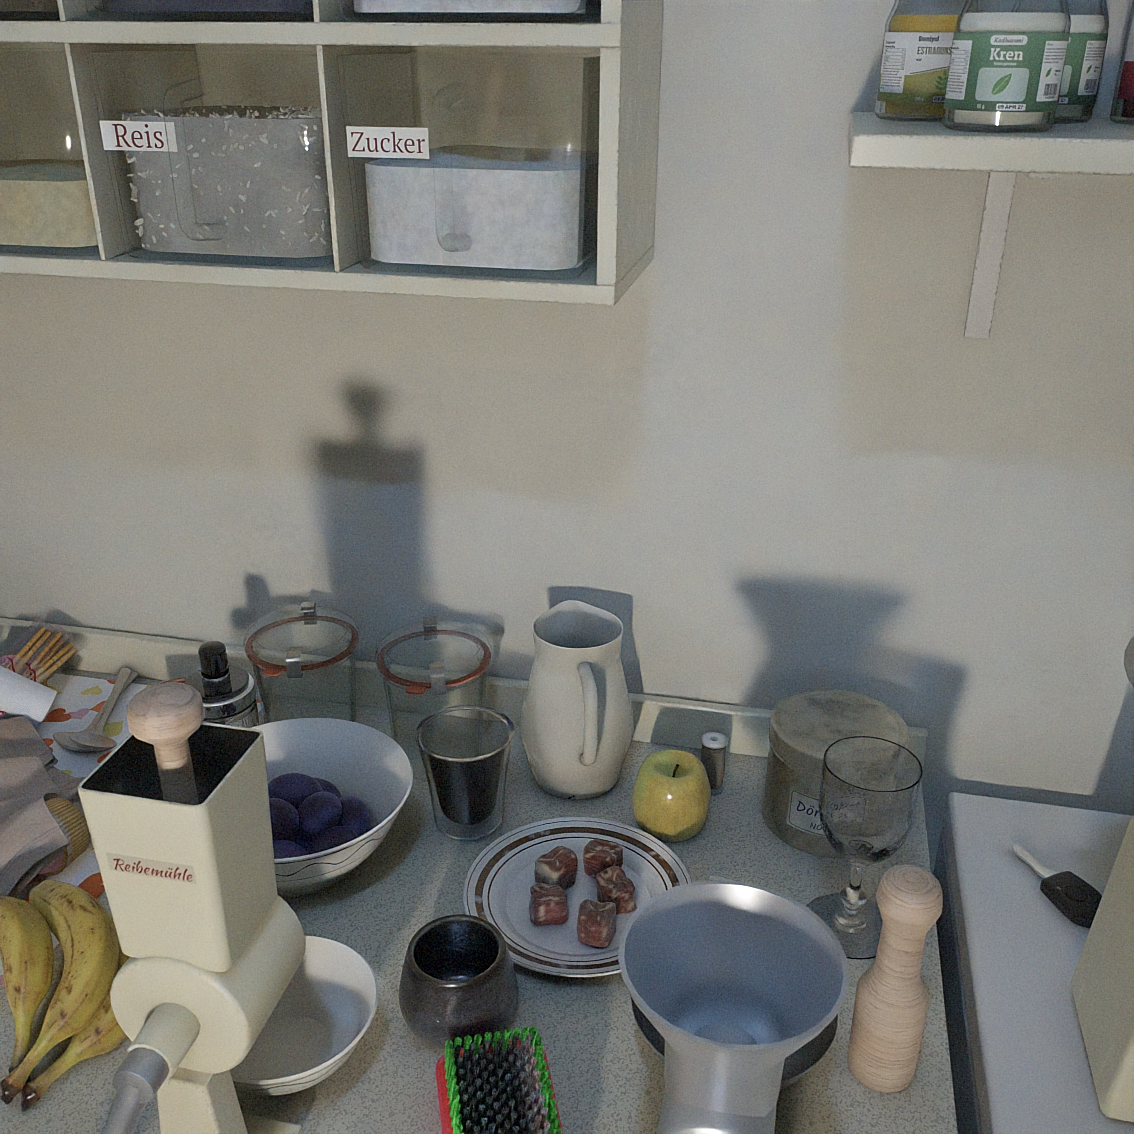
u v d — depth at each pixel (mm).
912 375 960
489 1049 772
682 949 615
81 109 827
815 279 944
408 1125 749
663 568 1087
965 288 922
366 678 1197
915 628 1057
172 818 568
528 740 1048
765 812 1039
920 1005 745
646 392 1017
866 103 881
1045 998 851
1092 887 943
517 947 876
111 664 1265
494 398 1051
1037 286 910
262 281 849
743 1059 530
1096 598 1007
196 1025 625
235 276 852
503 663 1173
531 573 1121
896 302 938
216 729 629
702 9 878
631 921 595
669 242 957
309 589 1186
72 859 962
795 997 592
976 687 1069
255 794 619
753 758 1131
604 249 786
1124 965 750
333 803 950
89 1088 774
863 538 1031
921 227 910
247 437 1126
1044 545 997
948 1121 754
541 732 1033
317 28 764
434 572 1144
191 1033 620
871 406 979
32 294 1110
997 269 901
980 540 1008
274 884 660
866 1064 769
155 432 1146
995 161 678
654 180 924
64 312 1111
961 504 998
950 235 908
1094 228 883
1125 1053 726
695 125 914
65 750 1133
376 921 921
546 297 807
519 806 1059
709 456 1030
